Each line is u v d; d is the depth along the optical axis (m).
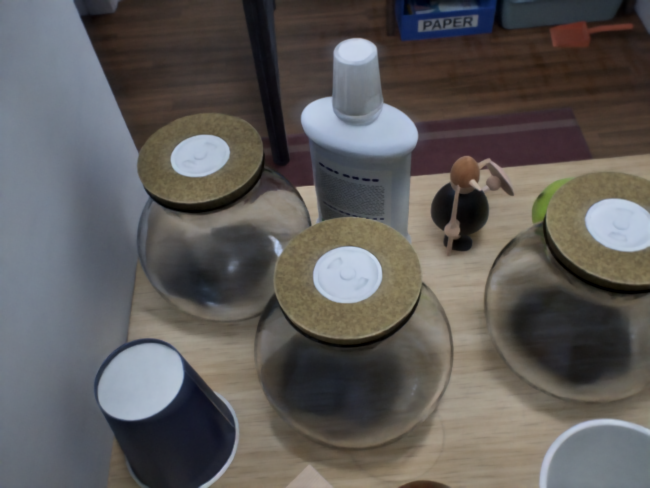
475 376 0.532
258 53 1.605
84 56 0.544
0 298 0.374
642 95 2.013
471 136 1.945
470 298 0.576
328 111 0.493
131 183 0.638
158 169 0.482
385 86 2.115
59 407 0.436
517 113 1.990
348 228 0.436
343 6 2.394
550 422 0.505
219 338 0.569
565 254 0.413
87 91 0.543
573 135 1.920
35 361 0.409
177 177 0.475
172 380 0.430
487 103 2.036
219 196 0.462
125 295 0.589
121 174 0.611
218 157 0.485
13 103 0.412
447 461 0.493
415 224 0.630
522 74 2.107
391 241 0.428
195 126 0.506
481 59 2.165
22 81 0.427
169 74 2.223
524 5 2.162
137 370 0.436
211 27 2.369
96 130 0.556
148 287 0.606
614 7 2.196
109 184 0.575
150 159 0.488
